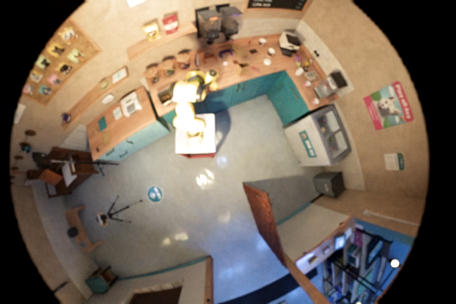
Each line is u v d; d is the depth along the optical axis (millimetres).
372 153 1184
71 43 412
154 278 1939
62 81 629
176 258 2185
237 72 1364
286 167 2309
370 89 867
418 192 487
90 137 1436
